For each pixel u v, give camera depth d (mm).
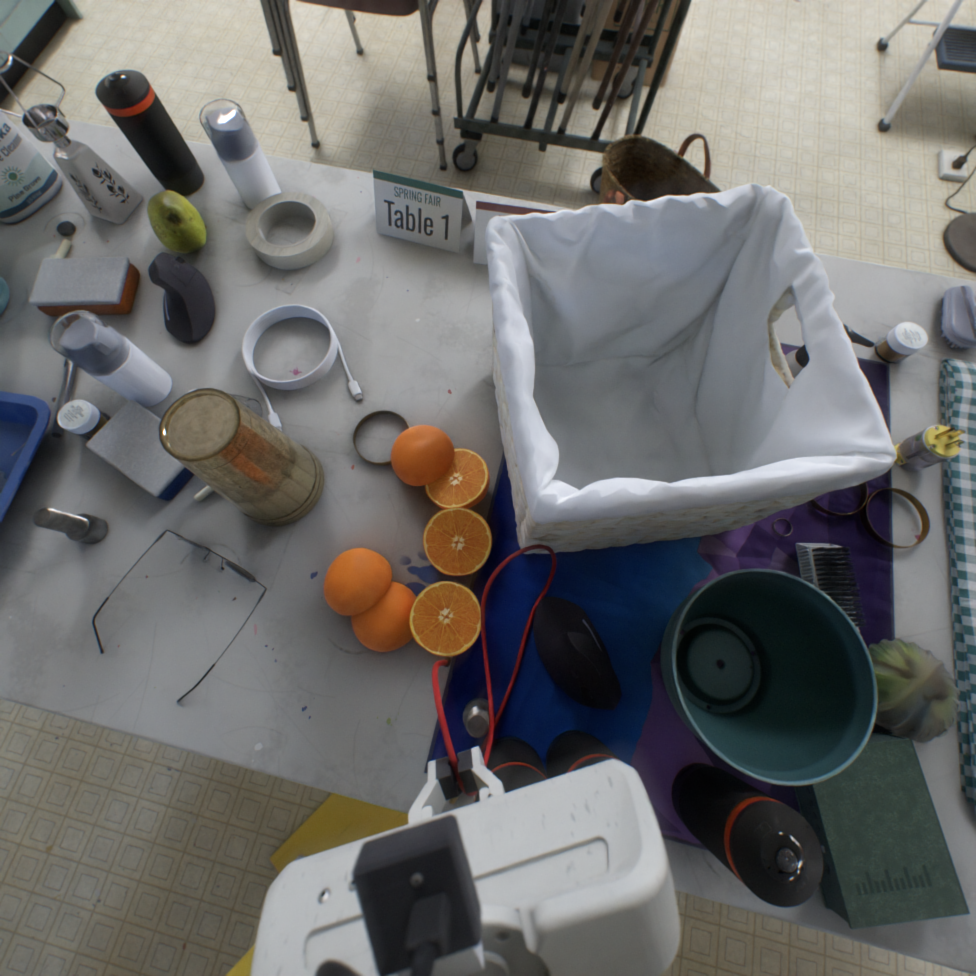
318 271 634
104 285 593
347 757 457
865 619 493
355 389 573
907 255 1549
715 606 472
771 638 463
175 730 465
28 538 524
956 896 393
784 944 1000
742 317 437
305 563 515
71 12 1912
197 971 991
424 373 586
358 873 158
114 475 547
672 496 318
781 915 418
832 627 406
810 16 1918
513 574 509
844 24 1902
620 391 553
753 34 1886
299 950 211
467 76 1819
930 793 446
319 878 239
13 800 1087
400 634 470
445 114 1757
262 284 628
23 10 1723
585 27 1242
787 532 521
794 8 1934
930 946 411
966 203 1615
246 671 481
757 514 432
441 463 505
